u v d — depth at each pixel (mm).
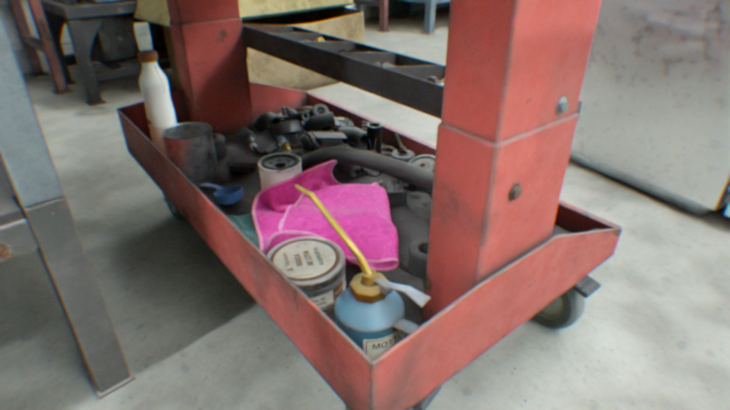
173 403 612
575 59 415
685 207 1044
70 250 527
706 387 633
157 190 1120
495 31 355
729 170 922
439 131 432
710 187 960
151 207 1051
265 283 533
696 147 964
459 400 617
